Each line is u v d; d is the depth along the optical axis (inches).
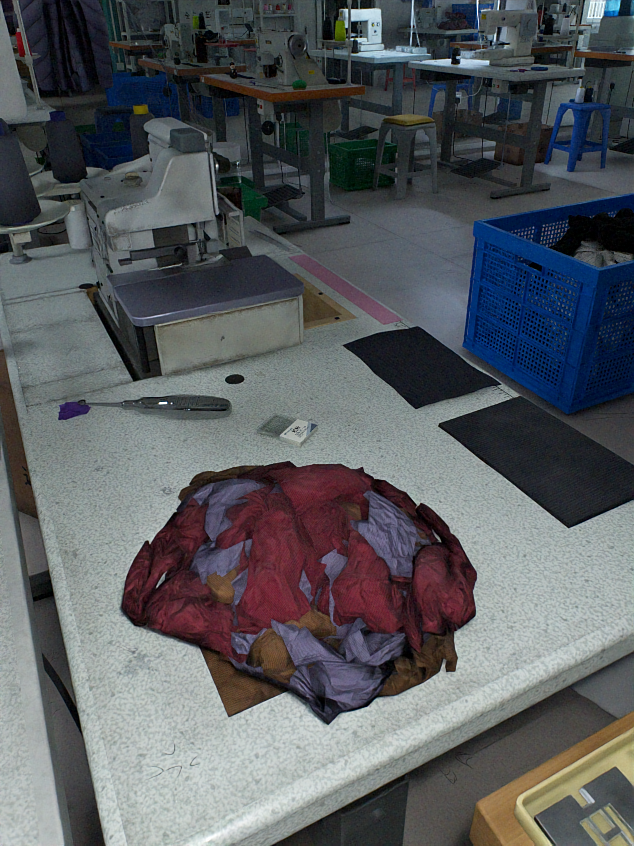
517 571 21.33
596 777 16.35
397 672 17.19
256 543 18.03
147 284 34.06
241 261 36.79
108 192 35.38
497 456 26.20
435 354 34.02
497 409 29.18
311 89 135.56
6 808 15.33
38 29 148.62
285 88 137.93
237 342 33.43
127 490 25.24
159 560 19.43
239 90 145.41
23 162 31.40
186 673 18.32
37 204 32.50
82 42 156.67
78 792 45.14
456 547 20.90
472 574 20.01
